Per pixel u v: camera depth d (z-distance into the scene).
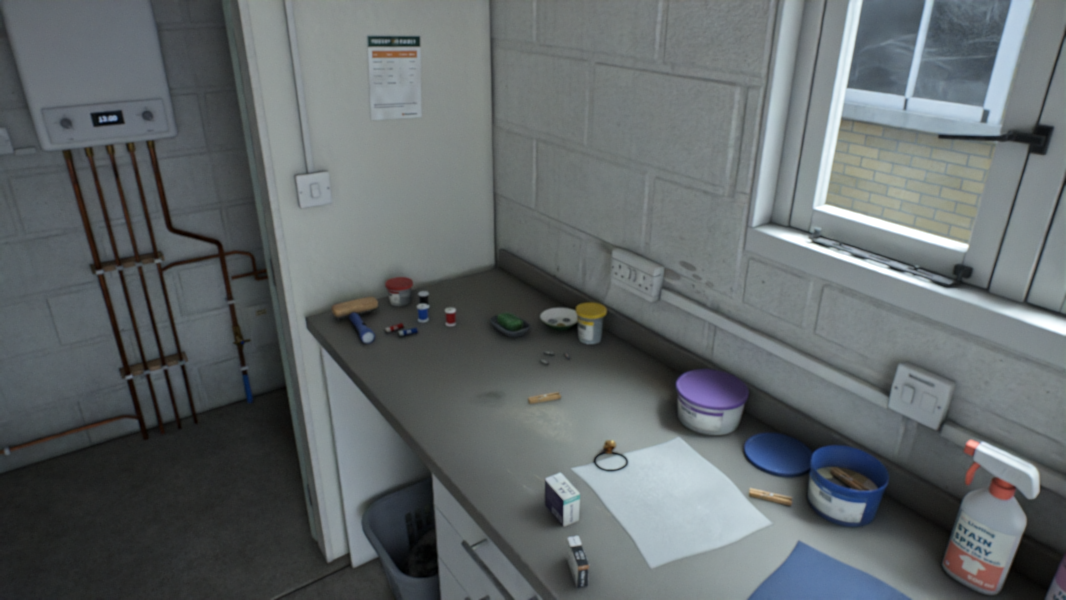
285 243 1.851
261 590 2.202
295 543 2.382
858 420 1.292
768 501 1.241
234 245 2.917
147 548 2.361
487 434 1.419
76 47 2.150
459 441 1.398
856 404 1.287
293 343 1.959
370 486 2.204
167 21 2.510
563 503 1.163
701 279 1.535
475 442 1.395
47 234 2.530
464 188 2.106
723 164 1.408
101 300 2.702
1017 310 1.049
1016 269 1.064
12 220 2.454
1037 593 1.058
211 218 2.827
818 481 1.189
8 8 2.028
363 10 1.758
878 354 1.226
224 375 3.087
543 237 2.010
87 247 2.613
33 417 2.710
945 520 1.174
